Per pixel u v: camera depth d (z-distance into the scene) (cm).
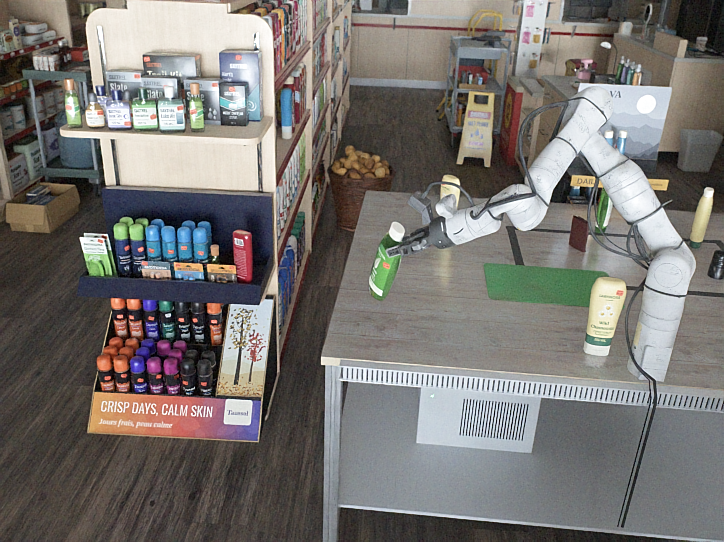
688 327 194.2
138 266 235.6
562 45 876.7
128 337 260.8
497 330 188.7
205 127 218.3
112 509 226.8
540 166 149.6
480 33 874.1
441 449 224.7
